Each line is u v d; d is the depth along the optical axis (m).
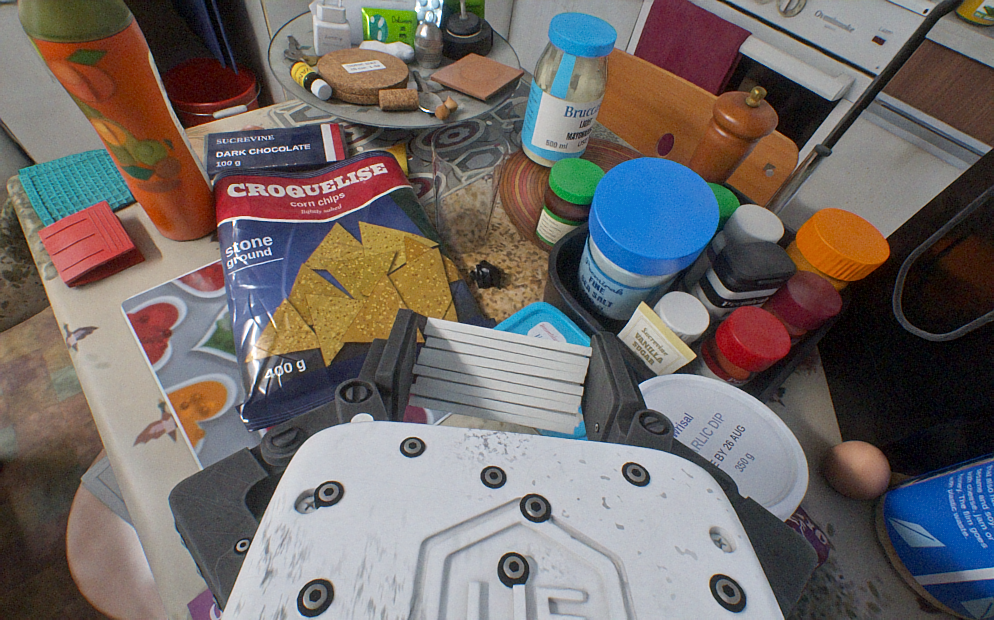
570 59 0.484
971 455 0.370
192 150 0.415
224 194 0.439
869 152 1.039
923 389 0.353
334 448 0.099
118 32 0.315
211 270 0.440
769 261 0.369
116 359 0.379
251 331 0.381
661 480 0.102
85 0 0.298
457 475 0.096
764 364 0.344
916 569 0.338
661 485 0.101
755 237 0.389
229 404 0.367
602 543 0.087
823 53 1.002
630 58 0.742
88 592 0.542
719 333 0.363
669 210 0.346
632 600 0.079
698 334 0.358
